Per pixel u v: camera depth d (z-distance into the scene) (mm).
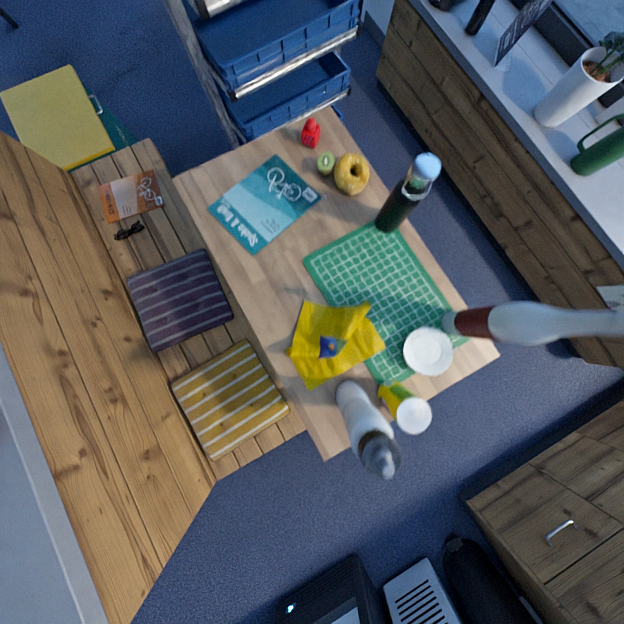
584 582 651
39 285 526
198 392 694
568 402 1175
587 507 794
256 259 504
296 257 505
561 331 266
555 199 899
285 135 549
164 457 588
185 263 749
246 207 516
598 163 781
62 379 467
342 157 487
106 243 807
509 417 1162
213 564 1056
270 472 1114
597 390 1185
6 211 548
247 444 717
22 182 634
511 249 1170
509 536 827
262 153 542
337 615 879
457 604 1042
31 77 1425
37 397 415
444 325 472
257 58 623
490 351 480
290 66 681
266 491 1102
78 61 1446
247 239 505
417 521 1090
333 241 509
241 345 726
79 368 510
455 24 936
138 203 825
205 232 512
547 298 1135
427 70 1081
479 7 855
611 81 738
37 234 591
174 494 557
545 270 1076
